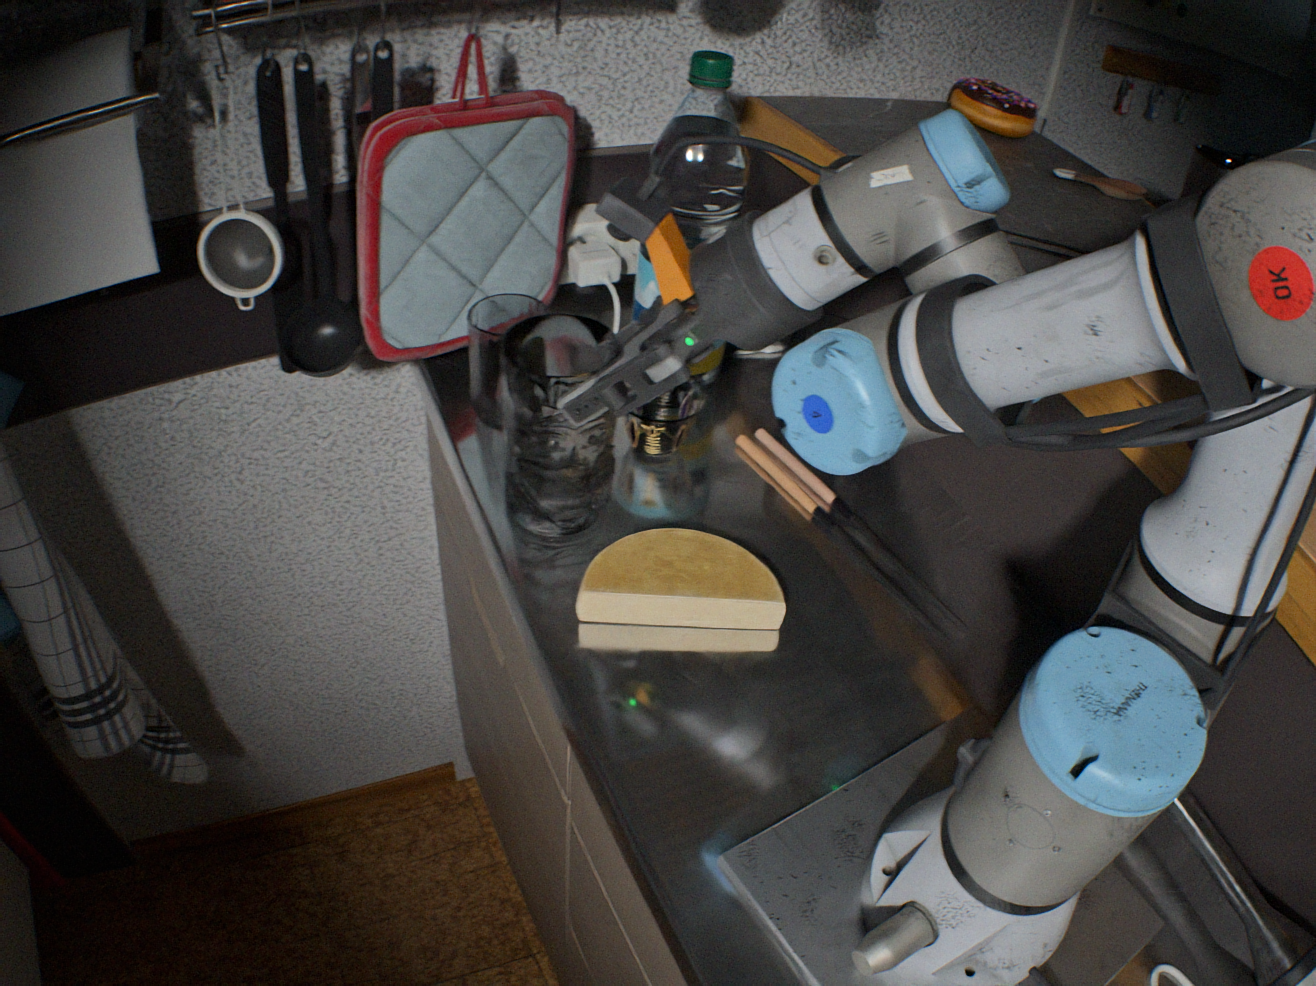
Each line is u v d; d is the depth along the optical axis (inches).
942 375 13.75
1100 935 18.28
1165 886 19.57
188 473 34.73
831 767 21.94
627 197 20.26
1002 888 15.14
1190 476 14.95
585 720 22.36
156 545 36.27
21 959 37.94
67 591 27.73
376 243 25.82
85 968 44.35
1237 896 17.76
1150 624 15.05
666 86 32.23
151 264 24.27
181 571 37.86
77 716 29.40
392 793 56.66
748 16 31.22
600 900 28.82
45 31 20.21
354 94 23.60
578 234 33.23
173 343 30.28
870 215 17.94
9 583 25.38
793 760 22.01
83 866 48.45
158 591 37.95
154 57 21.00
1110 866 19.68
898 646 24.91
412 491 40.96
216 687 43.74
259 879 51.83
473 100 25.75
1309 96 47.52
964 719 22.81
